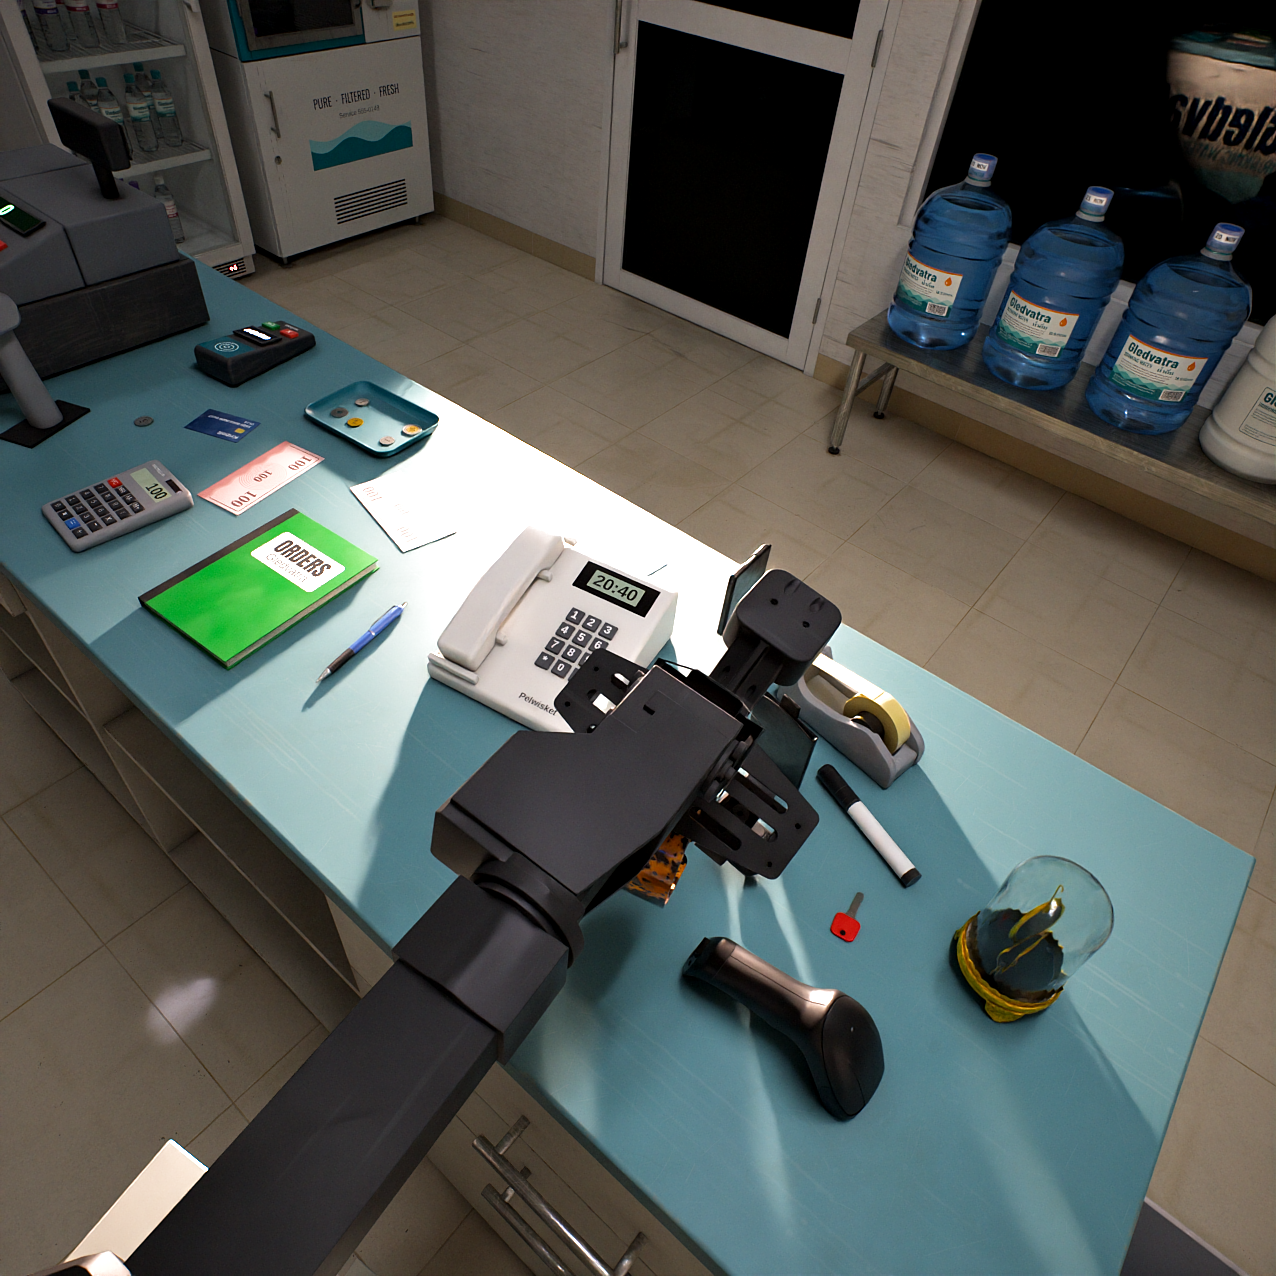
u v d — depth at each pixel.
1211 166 2.242
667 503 2.654
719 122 2.988
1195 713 2.201
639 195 3.352
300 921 1.169
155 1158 0.590
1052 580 2.532
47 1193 1.325
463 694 0.906
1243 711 2.218
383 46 3.398
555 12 3.165
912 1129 0.644
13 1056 1.453
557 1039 0.671
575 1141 0.663
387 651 0.940
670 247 3.385
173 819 1.592
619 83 3.147
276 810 0.794
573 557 0.962
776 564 2.491
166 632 0.936
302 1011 1.537
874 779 0.862
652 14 2.934
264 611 0.949
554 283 3.675
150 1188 0.578
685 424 2.973
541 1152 0.765
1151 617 2.449
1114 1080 0.679
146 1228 0.563
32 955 1.571
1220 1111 1.530
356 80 3.382
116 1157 1.363
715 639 0.988
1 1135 1.373
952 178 2.651
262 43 3.042
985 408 2.900
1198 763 2.086
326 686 0.900
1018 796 0.865
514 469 1.188
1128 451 2.276
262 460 1.161
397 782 0.825
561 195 3.586
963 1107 0.657
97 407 1.222
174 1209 0.225
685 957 0.725
